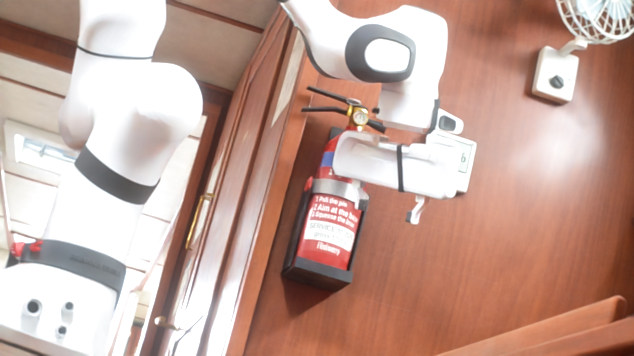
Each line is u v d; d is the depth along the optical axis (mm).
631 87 2204
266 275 1967
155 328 3785
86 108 1510
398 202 2047
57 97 4552
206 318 2453
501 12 2179
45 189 6069
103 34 1509
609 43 2083
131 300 7906
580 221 2114
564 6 2213
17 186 6167
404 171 1834
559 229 2102
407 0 2143
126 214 1464
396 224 2037
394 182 1843
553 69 2141
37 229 7101
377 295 2000
